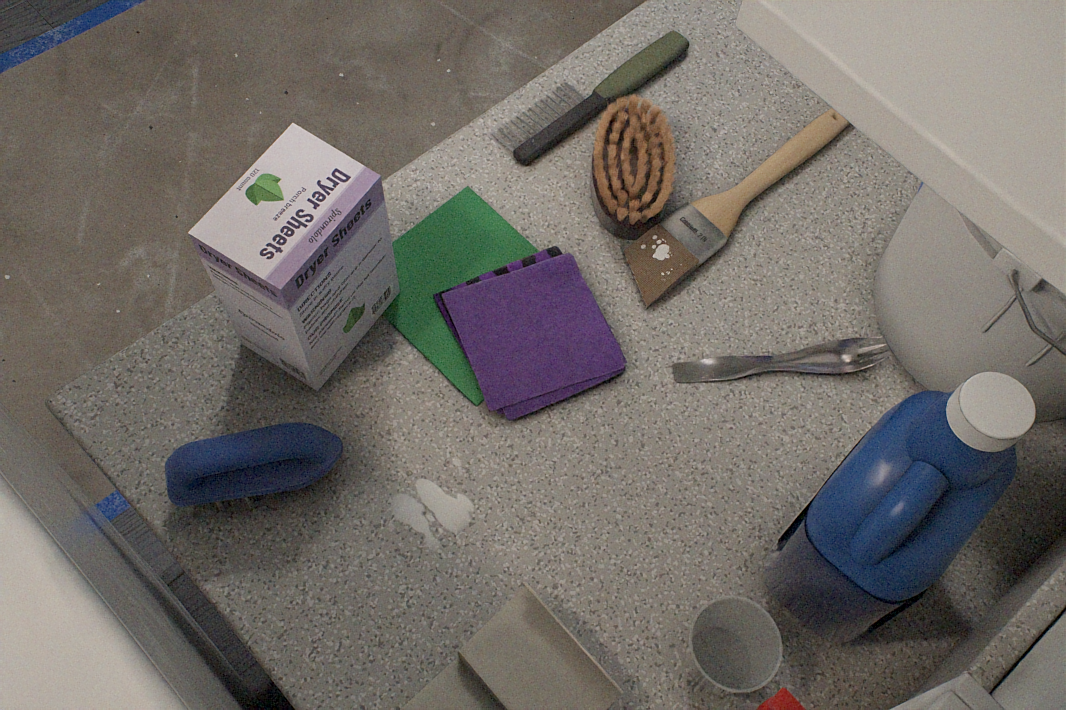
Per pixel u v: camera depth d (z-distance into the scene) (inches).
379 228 32.83
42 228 77.86
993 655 29.59
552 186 39.65
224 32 86.56
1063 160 14.49
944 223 32.58
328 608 32.50
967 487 27.78
